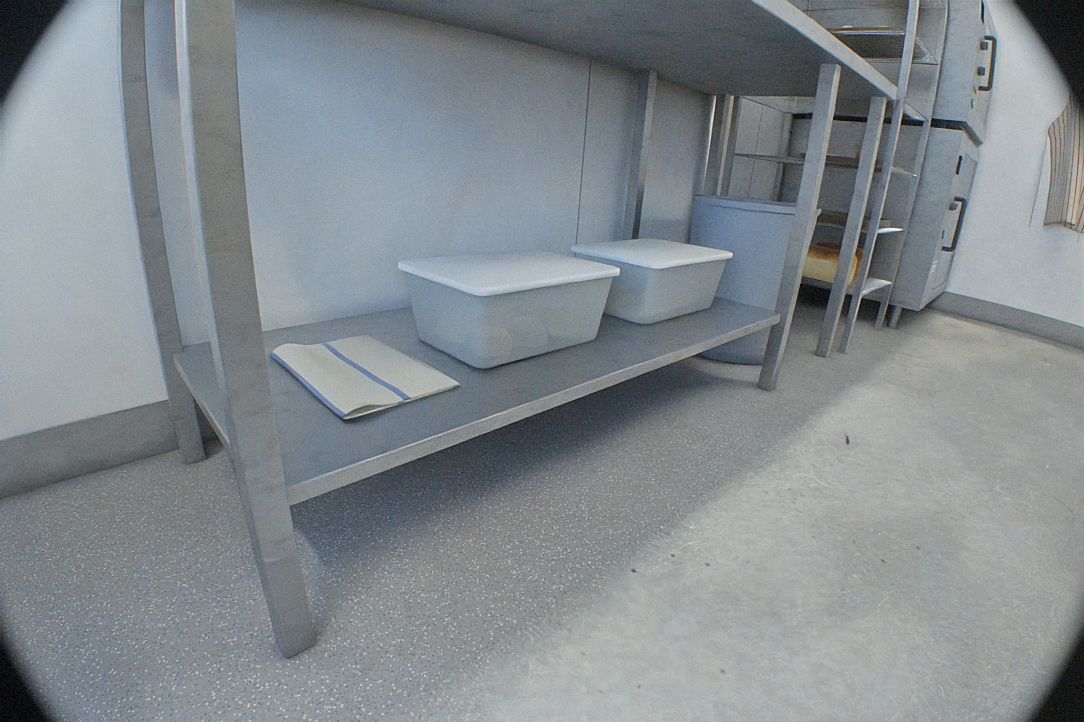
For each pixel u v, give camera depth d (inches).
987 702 21.93
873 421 52.20
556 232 61.74
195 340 38.48
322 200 42.00
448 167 49.12
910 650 25.51
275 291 41.70
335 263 44.51
